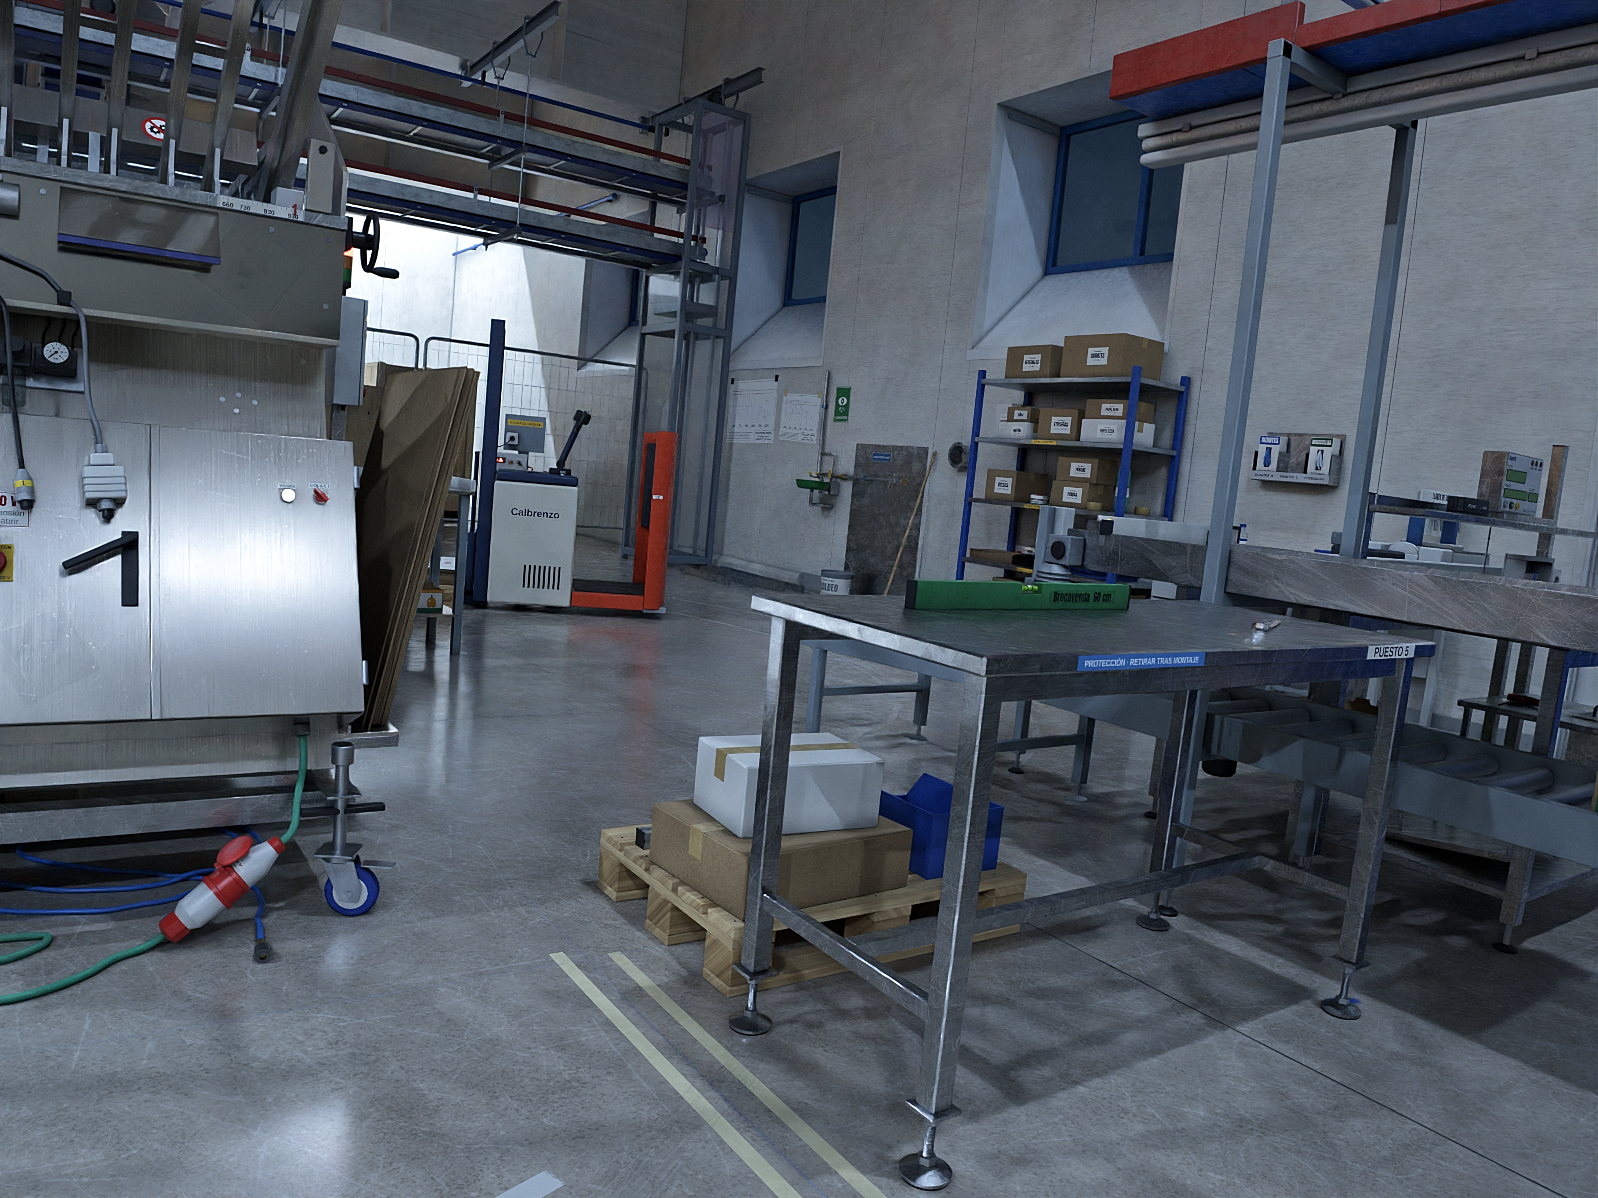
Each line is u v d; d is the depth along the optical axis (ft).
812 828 7.514
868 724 15.123
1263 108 8.331
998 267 26.440
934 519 27.344
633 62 37.440
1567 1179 5.607
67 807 6.665
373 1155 5.014
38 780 6.984
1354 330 18.556
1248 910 9.283
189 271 7.623
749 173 34.633
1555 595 6.777
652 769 11.916
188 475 7.129
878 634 5.368
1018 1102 6.009
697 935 7.710
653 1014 6.618
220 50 6.994
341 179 8.168
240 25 6.858
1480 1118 6.178
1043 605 6.889
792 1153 5.366
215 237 7.529
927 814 8.012
